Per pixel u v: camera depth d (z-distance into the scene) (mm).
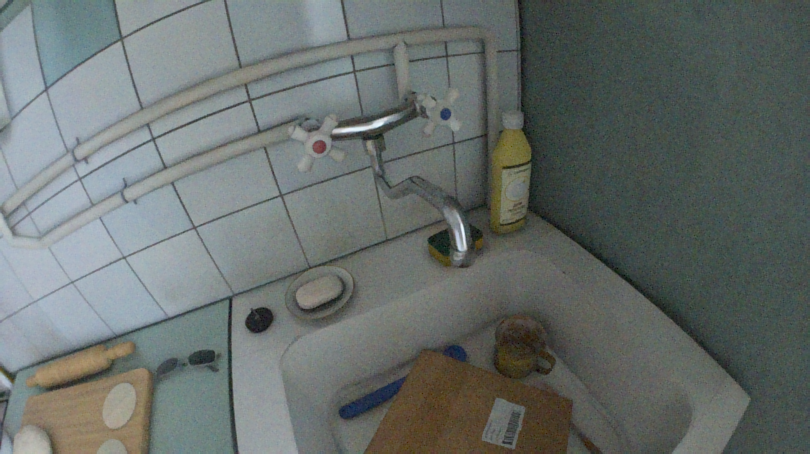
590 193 459
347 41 354
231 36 309
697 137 249
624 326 343
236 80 319
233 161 395
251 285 506
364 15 361
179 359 374
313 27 346
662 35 236
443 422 396
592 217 471
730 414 184
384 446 377
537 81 478
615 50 312
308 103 398
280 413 319
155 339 423
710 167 243
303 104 396
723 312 254
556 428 366
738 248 225
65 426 229
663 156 307
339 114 424
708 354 262
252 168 412
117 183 325
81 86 235
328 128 306
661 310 365
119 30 231
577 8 332
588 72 372
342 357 465
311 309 449
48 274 307
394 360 516
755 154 178
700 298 292
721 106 202
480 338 559
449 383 450
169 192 371
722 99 198
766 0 85
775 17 85
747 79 156
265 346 406
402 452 369
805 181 118
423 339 519
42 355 343
